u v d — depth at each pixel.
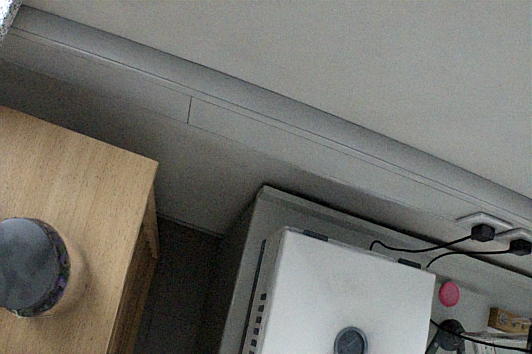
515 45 0.460
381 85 0.620
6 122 0.671
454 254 1.180
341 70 0.615
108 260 0.663
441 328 1.099
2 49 0.723
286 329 0.839
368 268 0.904
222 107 0.715
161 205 1.795
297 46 0.593
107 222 0.676
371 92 0.643
